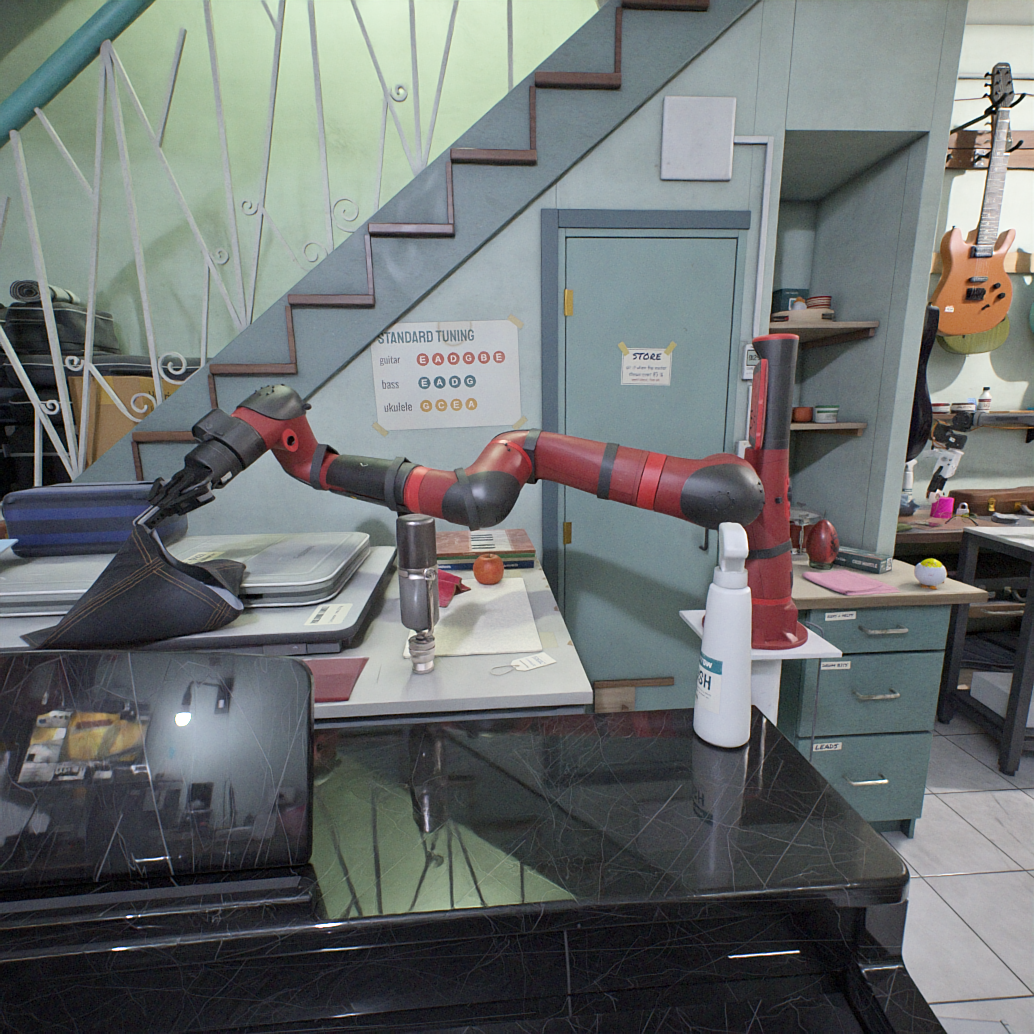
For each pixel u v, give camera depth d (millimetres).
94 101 2121
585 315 1559
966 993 1228
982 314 2228
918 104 1521
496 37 2180
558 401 1599
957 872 1538
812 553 1665
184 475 882
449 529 1652
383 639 847
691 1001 449
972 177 2426
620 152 1486
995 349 2585
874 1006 425
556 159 1457
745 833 471
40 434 1544
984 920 1398
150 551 789
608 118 1448
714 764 561
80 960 381
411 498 970
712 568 1741
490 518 935
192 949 387
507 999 434
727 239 1549
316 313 1485
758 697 1138
